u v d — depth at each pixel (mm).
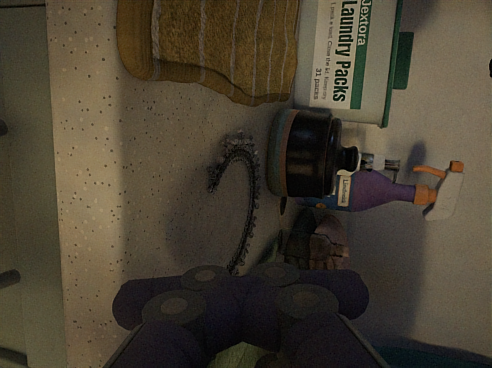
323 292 122
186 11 189
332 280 133
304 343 101
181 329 107
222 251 303
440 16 635
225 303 121
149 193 188
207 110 245
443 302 718
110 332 178
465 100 646
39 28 190
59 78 161
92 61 153
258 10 301
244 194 345
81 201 169
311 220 667
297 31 494
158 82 185
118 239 169
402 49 504
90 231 170
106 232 167
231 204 312
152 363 93
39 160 206
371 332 776
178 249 226
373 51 467
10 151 212
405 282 735
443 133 666
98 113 157
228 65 254
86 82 156
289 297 120
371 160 496
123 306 129
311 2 488
